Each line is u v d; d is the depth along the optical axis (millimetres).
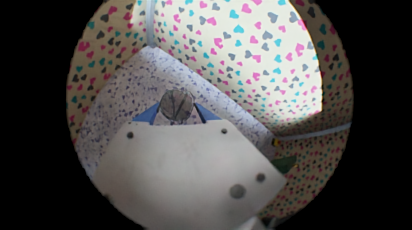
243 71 324
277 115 431
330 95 127
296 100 280
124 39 192
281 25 125
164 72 378
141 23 212
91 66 96
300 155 357
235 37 227
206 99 440
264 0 92
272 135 644
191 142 55
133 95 280
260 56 240
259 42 204
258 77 311
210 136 65
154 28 282
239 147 56
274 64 233
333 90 105
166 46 368
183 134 61
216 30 231
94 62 103
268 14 121
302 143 403
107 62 171
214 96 468
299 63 171
